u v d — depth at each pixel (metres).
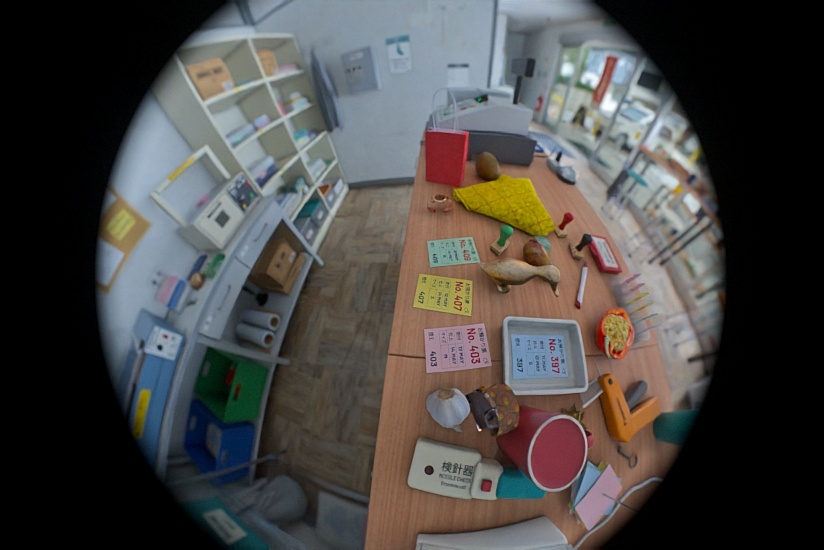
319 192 1.611
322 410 0.948
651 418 0.111
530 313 0.274
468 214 0.415
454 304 0.301
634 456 0.103
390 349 0.276
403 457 0.191
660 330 0.763
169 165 0.459
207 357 0.764
